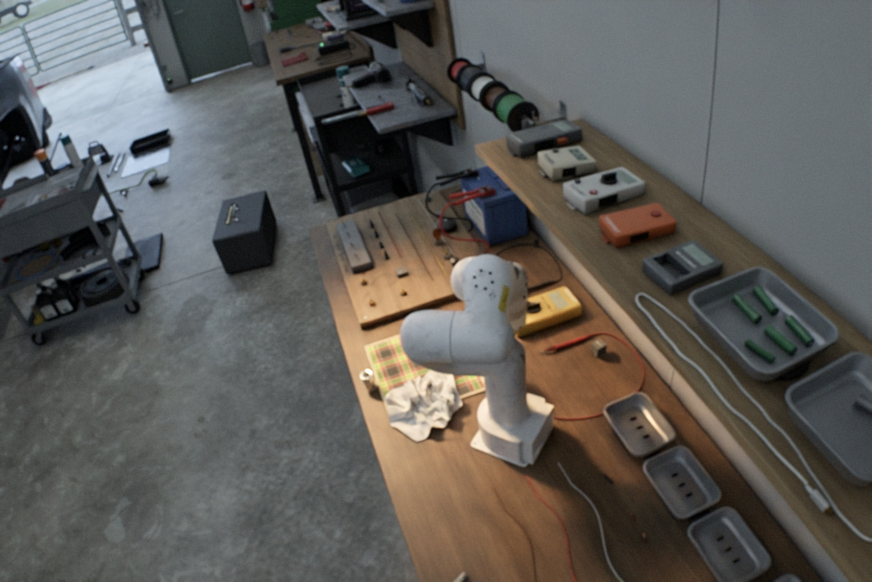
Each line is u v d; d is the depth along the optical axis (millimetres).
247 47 7211
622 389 1265
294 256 3494
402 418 1287
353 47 3714
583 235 926
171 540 2053
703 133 886
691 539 923
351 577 1880
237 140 5165
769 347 669
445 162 2634
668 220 884
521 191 1058
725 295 746
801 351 654
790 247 771
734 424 607
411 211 1930
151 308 3290
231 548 2011
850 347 657
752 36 703
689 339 719
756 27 689
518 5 1373
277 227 3796
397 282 1643
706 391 650
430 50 2197
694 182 955
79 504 2216
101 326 3222
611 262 863
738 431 600
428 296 1576
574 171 1059
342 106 3021
